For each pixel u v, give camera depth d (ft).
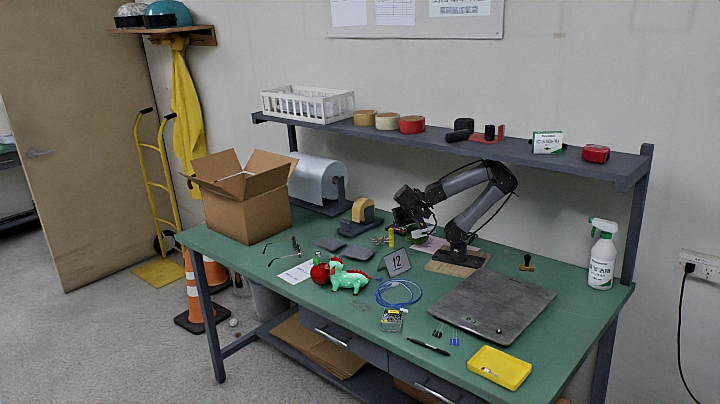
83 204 11.437
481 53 6.150
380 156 7.823
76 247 11.510
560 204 6.079
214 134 10.920
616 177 4.551
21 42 9.922
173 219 13.252
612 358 6.259
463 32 6.186
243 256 6.712
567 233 6.137
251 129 9.927
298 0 7.950
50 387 8.698
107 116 11.450
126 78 11.602
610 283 5.447
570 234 6.114
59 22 10.350
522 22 5.696
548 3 5.444
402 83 7.095
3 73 9.800
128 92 11.701
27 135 10.320
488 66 6.142
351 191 8.529
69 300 11.303
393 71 7.135
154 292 11.395
